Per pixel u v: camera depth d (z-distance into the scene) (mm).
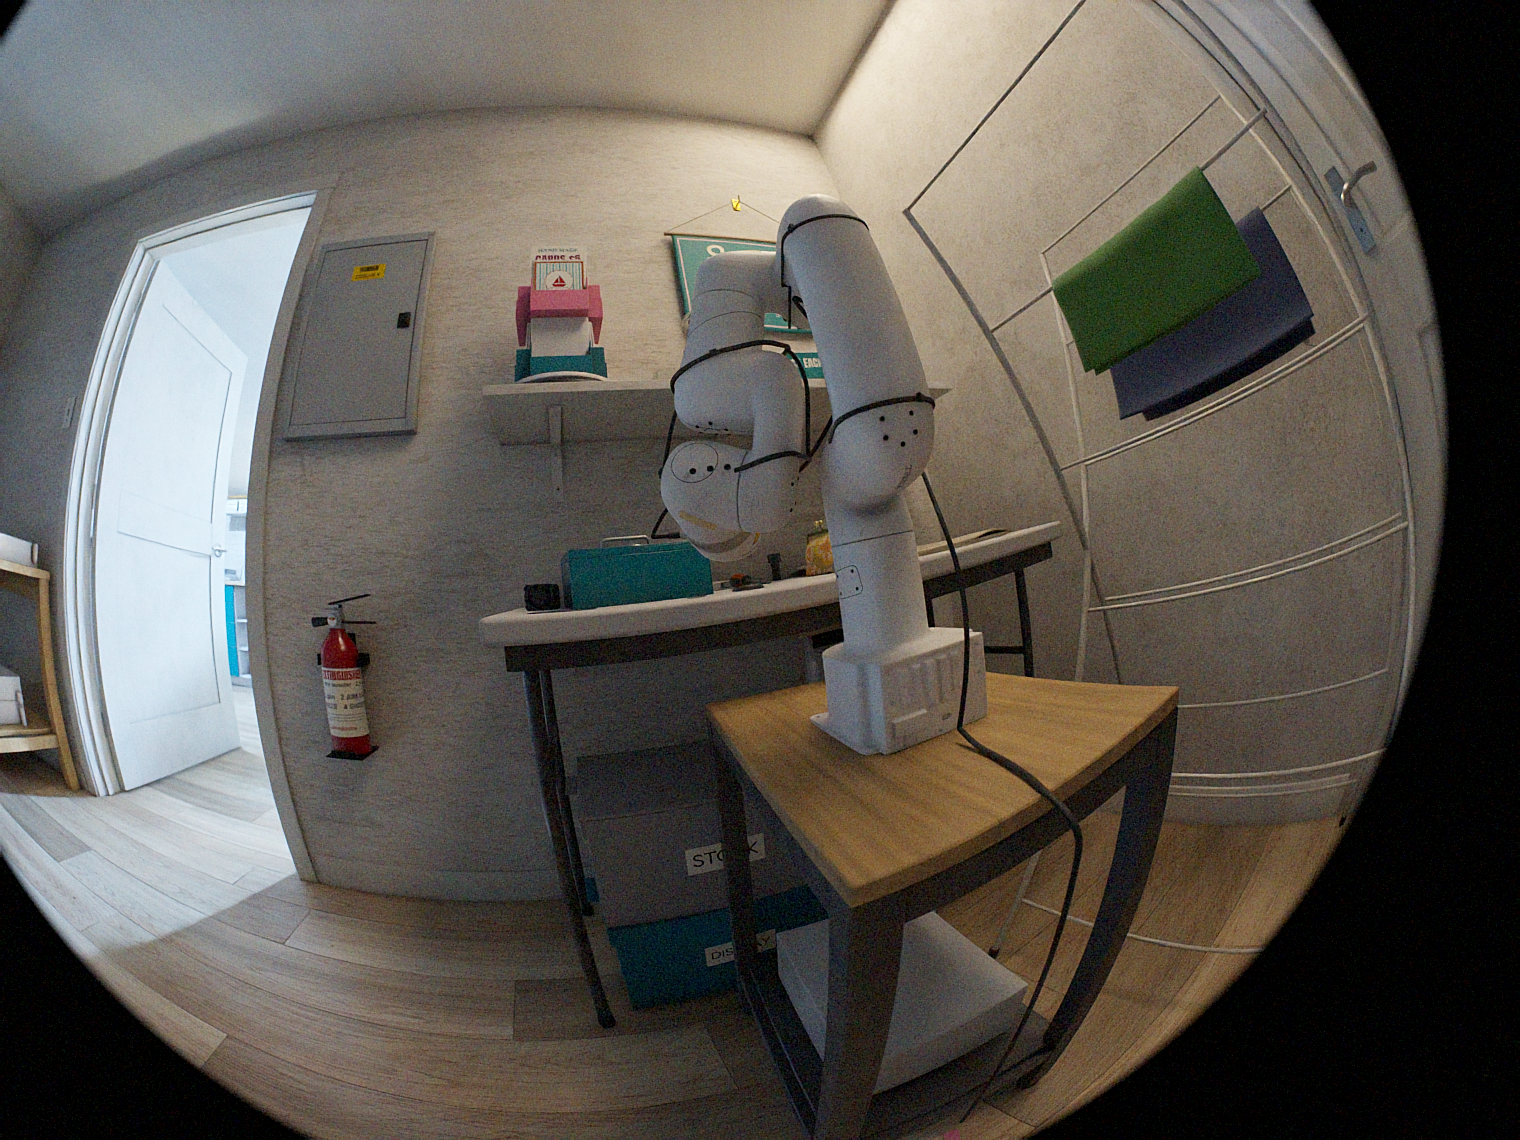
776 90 1520
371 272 1121
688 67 1405
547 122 1463
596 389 867
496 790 855
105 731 587
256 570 858
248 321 2242
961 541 760
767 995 334
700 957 468
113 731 615
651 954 459
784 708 488
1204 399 498
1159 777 159
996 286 1013
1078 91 604
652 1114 155
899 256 1372
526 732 915
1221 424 462
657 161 1492
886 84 1237
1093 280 439
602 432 1090
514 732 909
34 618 495
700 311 478
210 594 1493
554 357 925
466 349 1150
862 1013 116
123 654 815
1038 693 307
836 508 424
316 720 801
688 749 806
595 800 596
